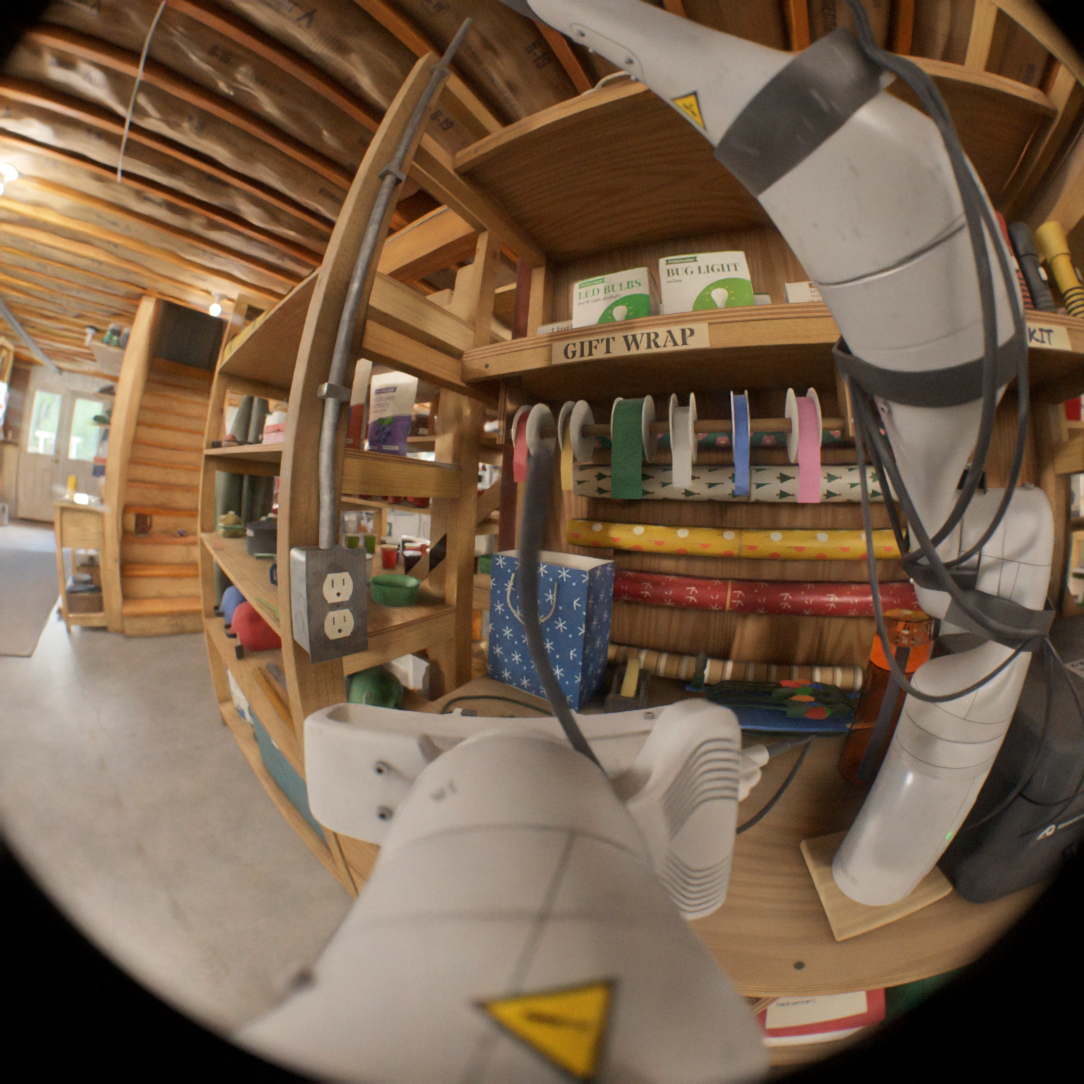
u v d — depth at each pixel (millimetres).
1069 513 221
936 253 57
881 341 93
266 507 1379
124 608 1161
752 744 331
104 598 1070
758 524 549
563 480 470
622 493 419
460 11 431
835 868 101
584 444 496
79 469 2455
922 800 74
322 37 406
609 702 414
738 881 135
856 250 79
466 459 840
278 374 1189
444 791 61
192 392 3163
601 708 465
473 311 878
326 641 281
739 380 533
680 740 81
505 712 446
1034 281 149
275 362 1051
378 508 1831
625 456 419
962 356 67
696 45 63
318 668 309
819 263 98
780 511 532
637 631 628
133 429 2098
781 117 64
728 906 111
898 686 199
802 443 325
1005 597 82
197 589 1793
